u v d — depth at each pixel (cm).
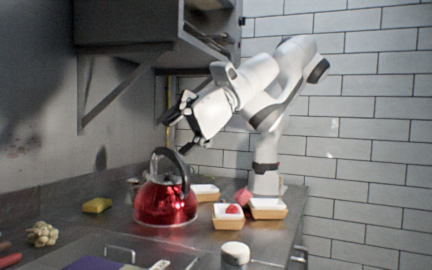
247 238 84.1
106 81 123.2
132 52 99.8
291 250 81.5
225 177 167.6
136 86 142.5
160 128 165.2
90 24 100.1
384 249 143.8
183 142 179.6
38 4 92.9
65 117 105.0
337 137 148.8
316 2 148.6
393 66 138.2
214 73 73.1
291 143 156.8
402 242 140.8
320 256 154.8
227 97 71.8
